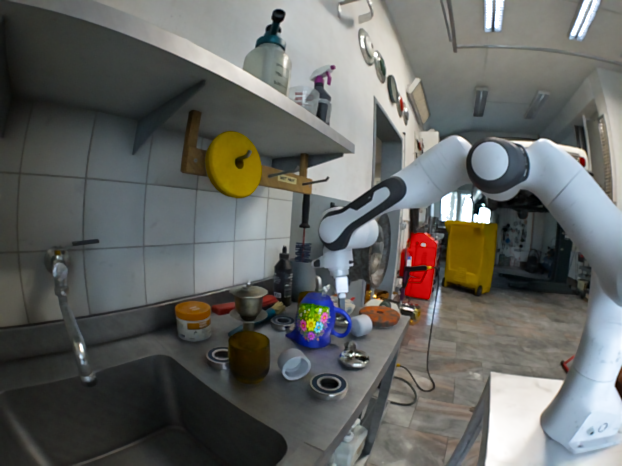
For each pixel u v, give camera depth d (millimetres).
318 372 460
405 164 3090
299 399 370
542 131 5225
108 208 435
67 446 203
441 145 469
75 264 371
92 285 404
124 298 472
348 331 579
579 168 259
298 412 336
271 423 304
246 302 522
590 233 238
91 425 268
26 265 274
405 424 1125
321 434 288
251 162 485
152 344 466
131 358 391
